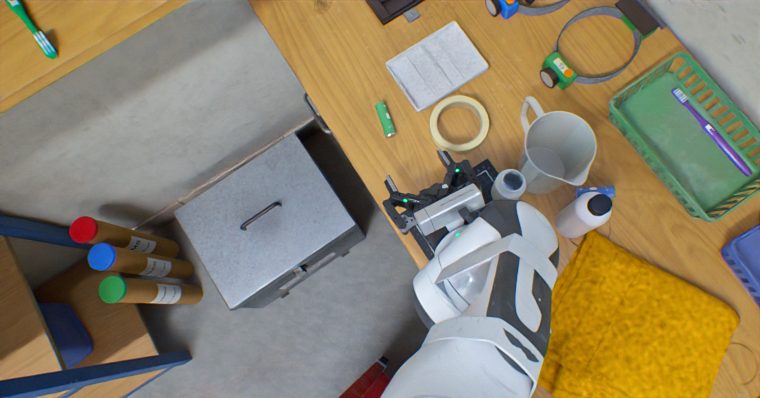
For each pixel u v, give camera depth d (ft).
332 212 4.951
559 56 2.951
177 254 5.975
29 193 4.214
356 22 3.229
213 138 5.071
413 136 3.046
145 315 5.859
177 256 5.970
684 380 2.561
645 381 2.575
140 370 4.707
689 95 2.938
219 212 5.043
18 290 4.115
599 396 2.601
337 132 3.090
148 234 5.428
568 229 2.682
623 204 2.867
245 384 5.614
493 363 1.299
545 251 1.768
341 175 6.010
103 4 1.985
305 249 4.898
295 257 4.890
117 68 3.564
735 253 2.579
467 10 3.185
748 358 2.655
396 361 5.535
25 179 4.036
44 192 4.313
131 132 4.266
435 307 1.923
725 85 2.982
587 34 3.089
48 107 3.522
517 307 1.428
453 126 3.039
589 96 3.009
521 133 2.997
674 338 2.606
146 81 3.838
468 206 2.269
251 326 5.737
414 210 2.584
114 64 3.517
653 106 2.956
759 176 2.794
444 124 3.046
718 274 2.751
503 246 1.672
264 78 4.664
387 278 5.723
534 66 3.075
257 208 5.020
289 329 5.696
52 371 3.960
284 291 5.664
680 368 2.574
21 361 3.996
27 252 4.980
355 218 5.892
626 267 2.676
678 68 3.001
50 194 4.383
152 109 4.160
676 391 2.554
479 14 3.173
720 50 2.869
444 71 3.094
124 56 3.505
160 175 5.118
